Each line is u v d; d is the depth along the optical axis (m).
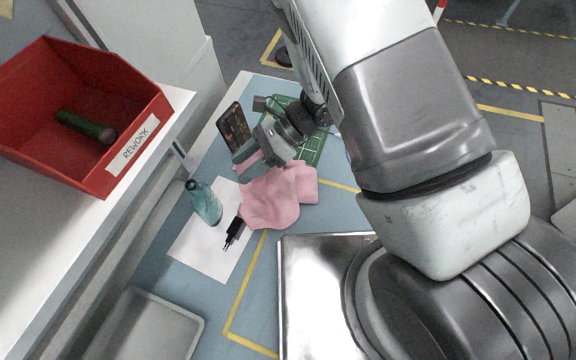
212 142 0.781
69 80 0.378
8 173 0.334
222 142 0.780
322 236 0.375
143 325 0.549
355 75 0.161
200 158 0.759
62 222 0.297
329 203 0.669
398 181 0.157
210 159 0.752
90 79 0.381
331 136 0.772
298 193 0.661
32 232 0.293
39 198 0.314
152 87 0.334
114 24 0.538
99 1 0.498
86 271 0.516
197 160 0.750
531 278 0.158
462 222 0.150
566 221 1.311
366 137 0.163
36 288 0.263
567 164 1.555
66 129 0.361
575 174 1.521
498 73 1.946
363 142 0.165
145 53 0.629
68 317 0.483
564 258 0.162
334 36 0.162
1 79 0.309
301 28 0.184
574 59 1.982
